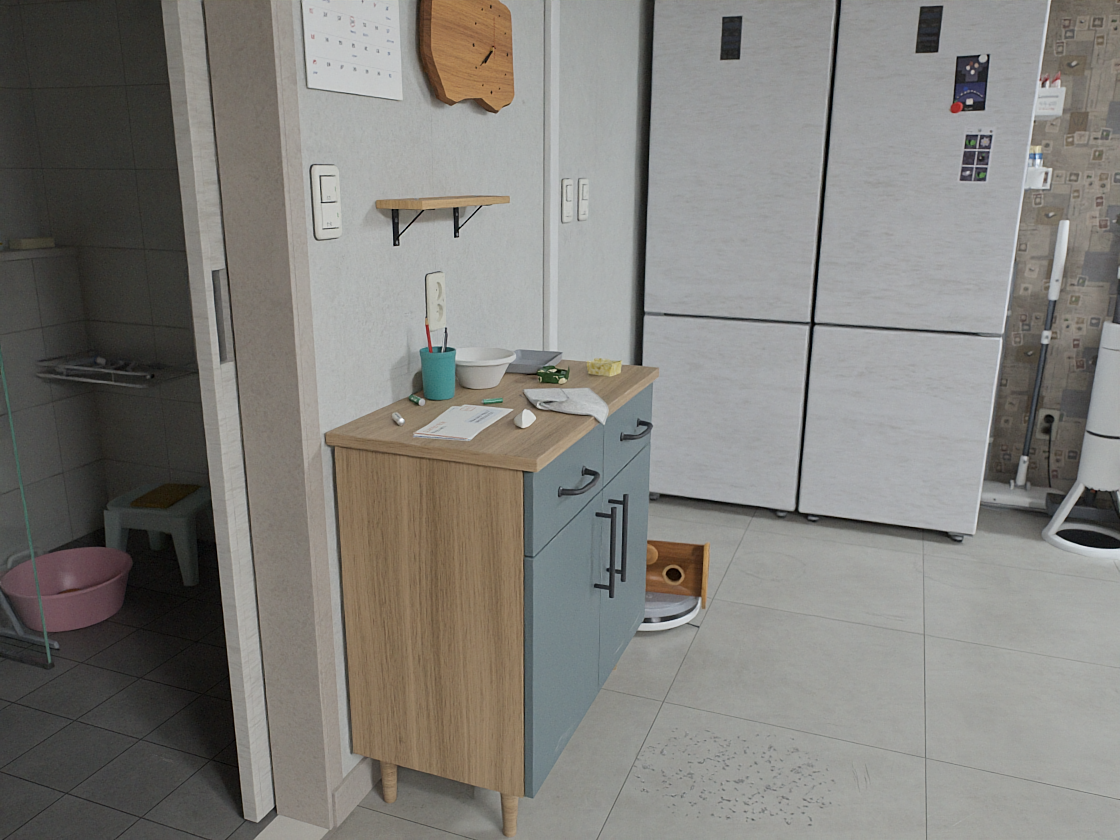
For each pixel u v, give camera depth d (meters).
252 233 1.501
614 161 3.027
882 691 2.280
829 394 3.202
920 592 2.819
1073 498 3.170
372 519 1.652
